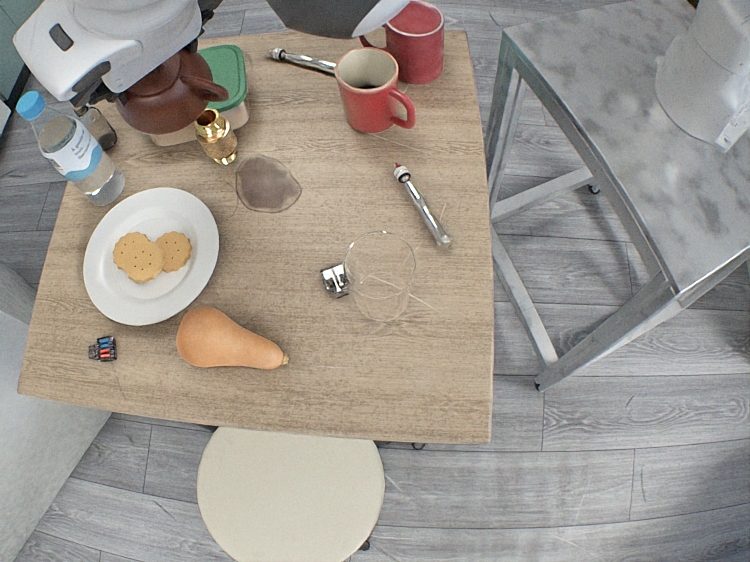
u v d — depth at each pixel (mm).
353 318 598
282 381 592
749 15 339
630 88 595
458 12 1640
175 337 640
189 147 734
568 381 1172
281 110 720
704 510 935
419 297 588
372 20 247
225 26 1847
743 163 512
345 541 774
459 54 690
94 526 1321
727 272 793
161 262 655
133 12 264
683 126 549
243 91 668
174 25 308
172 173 724
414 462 1205
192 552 1244
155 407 615
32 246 1693
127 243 686
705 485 959
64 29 297
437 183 630
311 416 572
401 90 689
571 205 1318
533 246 1309
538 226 1323
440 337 568
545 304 1251
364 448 820
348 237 632
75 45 300
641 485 1025
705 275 489
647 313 589
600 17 647
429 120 663
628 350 1151
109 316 650
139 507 1315
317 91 718
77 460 1383
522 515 1092
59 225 743
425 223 605
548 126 1414
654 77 591
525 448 1147
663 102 567
